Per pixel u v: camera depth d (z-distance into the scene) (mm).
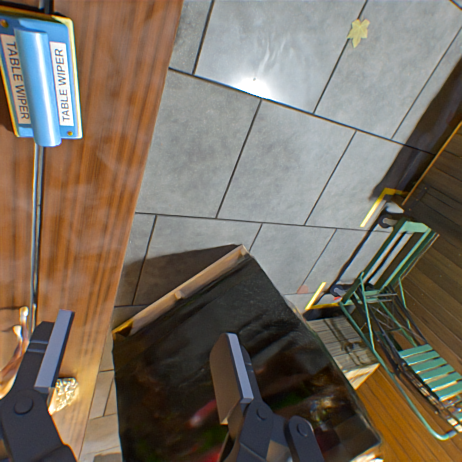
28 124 331
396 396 2503
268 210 1671
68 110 337
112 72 352
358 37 1273
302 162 1562
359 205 1957
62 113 337
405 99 1579
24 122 328
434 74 1555
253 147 1398
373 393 2680
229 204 1541
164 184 1336
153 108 392
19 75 304
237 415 136
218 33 1068
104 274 520
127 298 1657
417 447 2355
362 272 2194
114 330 1747
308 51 1230
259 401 136
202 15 1018
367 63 1367
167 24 345
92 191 426
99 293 540
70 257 475
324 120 1461
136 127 398
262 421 128
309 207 1784
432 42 1435
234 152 1377
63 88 324
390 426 2537
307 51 1228
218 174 1413
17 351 483
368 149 1690
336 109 1450
